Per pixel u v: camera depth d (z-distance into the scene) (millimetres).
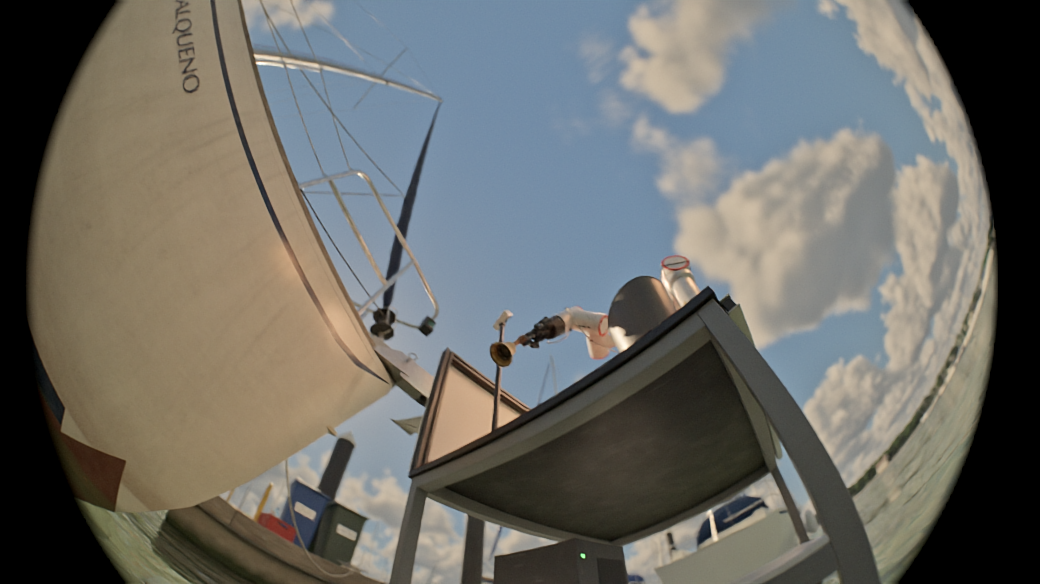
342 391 989
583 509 914
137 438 246
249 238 661
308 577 1247
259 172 685
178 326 431
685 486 877
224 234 576
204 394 479
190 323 467
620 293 851
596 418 649
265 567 1040
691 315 519
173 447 347
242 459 550
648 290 789
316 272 926
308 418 821
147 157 308
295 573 1194
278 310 753
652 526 1090
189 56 333
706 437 717
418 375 1352
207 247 524
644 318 730
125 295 284
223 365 550
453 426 1123
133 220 298
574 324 1143
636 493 866
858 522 87
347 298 1080
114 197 230
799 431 234
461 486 822
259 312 684
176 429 372
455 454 739
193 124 428
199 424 444
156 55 214
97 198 176
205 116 461
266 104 690
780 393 290
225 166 561
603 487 825
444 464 758
